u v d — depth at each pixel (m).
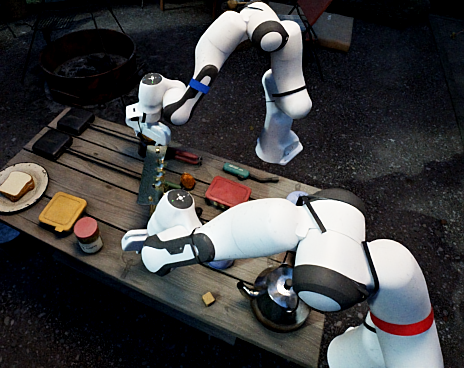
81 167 1.432
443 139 2.641
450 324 1.629
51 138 1.497
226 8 3.454
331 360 0.895
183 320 1.366
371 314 0.614
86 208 1.281
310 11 2.883
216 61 1.061
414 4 4.160
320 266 0.508
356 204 0.576
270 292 0.927
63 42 3.253
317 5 2.807
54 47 3.180
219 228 0.656
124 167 1.377
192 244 0.672
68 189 1.345
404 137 2.655
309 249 0.540
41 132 1.589
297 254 0.564
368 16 4.226
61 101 2.875
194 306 1.021
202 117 2.809
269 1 4.646
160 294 1.048
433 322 0.586
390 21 4.105
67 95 2.783
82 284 1.788
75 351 1.546
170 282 1.076
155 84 1.128
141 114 1.214
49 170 1.417
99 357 1.530
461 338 1.576
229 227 0.638
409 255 0.523
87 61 3.334
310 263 0.523
